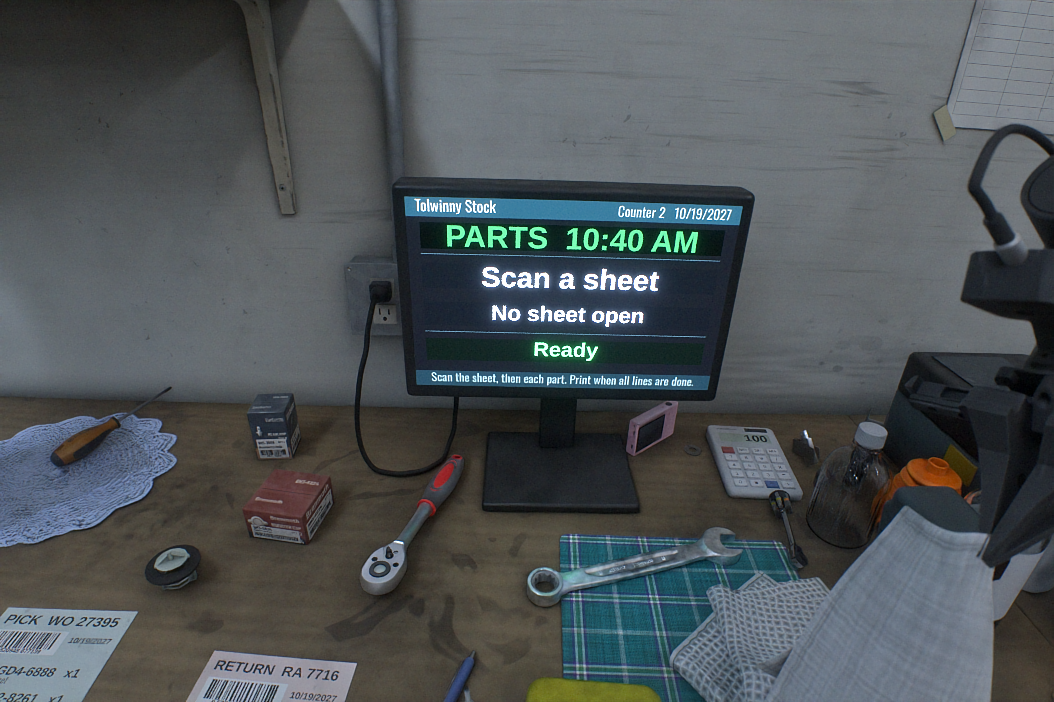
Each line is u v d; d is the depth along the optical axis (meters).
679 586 0.604
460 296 0.654
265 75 0.682
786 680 0.372
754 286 0.838
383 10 0.647
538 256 0.633
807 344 0.882
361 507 0.703
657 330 0.675
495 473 0.750
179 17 0.671
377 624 0.554
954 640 0.285
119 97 0.711
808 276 0.831
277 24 0.678
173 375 0.897
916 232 0.802
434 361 0.691
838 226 0.797
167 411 0.879
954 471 0.683
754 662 0.486
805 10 0.675
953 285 0.839
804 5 0.673
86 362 0.885
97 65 0.693
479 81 0.710
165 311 0.847
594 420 0.895
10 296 0.833
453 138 0.741
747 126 0.737
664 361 0.693
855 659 0.329
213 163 0.751
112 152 0.741
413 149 0.747
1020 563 0.500
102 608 0.553
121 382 0.902
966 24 0.680
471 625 0.557
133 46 0.684
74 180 0.757
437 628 0.553
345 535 0.660
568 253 0.632
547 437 0.795
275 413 0.749
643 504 0.723
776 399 0.927
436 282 0.645
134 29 0.676
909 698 0.302
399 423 0.872
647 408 0.932
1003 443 0.284
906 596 0.305
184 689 0.484
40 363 0.885
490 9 0.674
